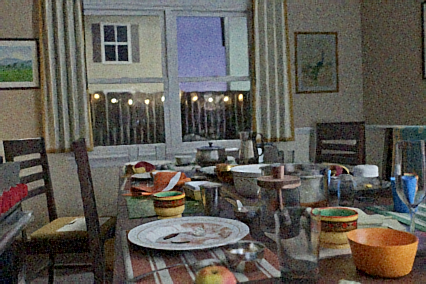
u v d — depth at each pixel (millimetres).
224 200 1425
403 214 1122
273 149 3903
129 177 2122
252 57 3956
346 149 2687
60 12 3584
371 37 4126
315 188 1114
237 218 1095
